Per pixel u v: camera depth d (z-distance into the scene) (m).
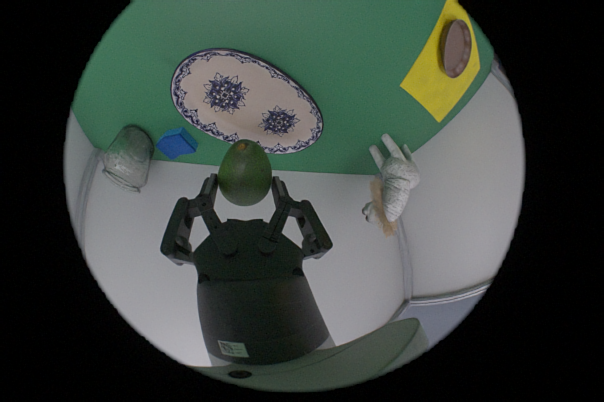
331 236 0.378
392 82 0.186
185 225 0.077
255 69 0.146
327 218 0.410
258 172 0.123
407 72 0.158
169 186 0.250
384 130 0.328
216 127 0.215
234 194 0.125
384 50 0.129
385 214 0.277
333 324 0.183
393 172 0.300
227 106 0.191
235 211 0.309
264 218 0.332
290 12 0.087
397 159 0.299
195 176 0.304
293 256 0.079
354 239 0.402
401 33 0.090
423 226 0.399
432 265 0.260
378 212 0.265
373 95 0.219
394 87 0.197
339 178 0.537
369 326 0.172
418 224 0.430
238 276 0.056
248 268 0.063
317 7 0.081
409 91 0.199
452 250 0.193
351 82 0.193
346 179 0.554
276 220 0.098
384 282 0.324
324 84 0.195
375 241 0.432
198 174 0.311
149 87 0.103
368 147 0.400
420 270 0.310
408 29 0.077
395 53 0.129
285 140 0.297
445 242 0.250
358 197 0.526
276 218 0.100
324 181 0.493
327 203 0.443
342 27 0.106
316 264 0.307
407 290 0.296
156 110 0.145
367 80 0.188
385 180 0.320
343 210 0.455
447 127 0.319
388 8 0.057
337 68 0.168
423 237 0.379
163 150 0.206
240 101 0.190
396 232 0.513
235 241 0.077
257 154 0.119
